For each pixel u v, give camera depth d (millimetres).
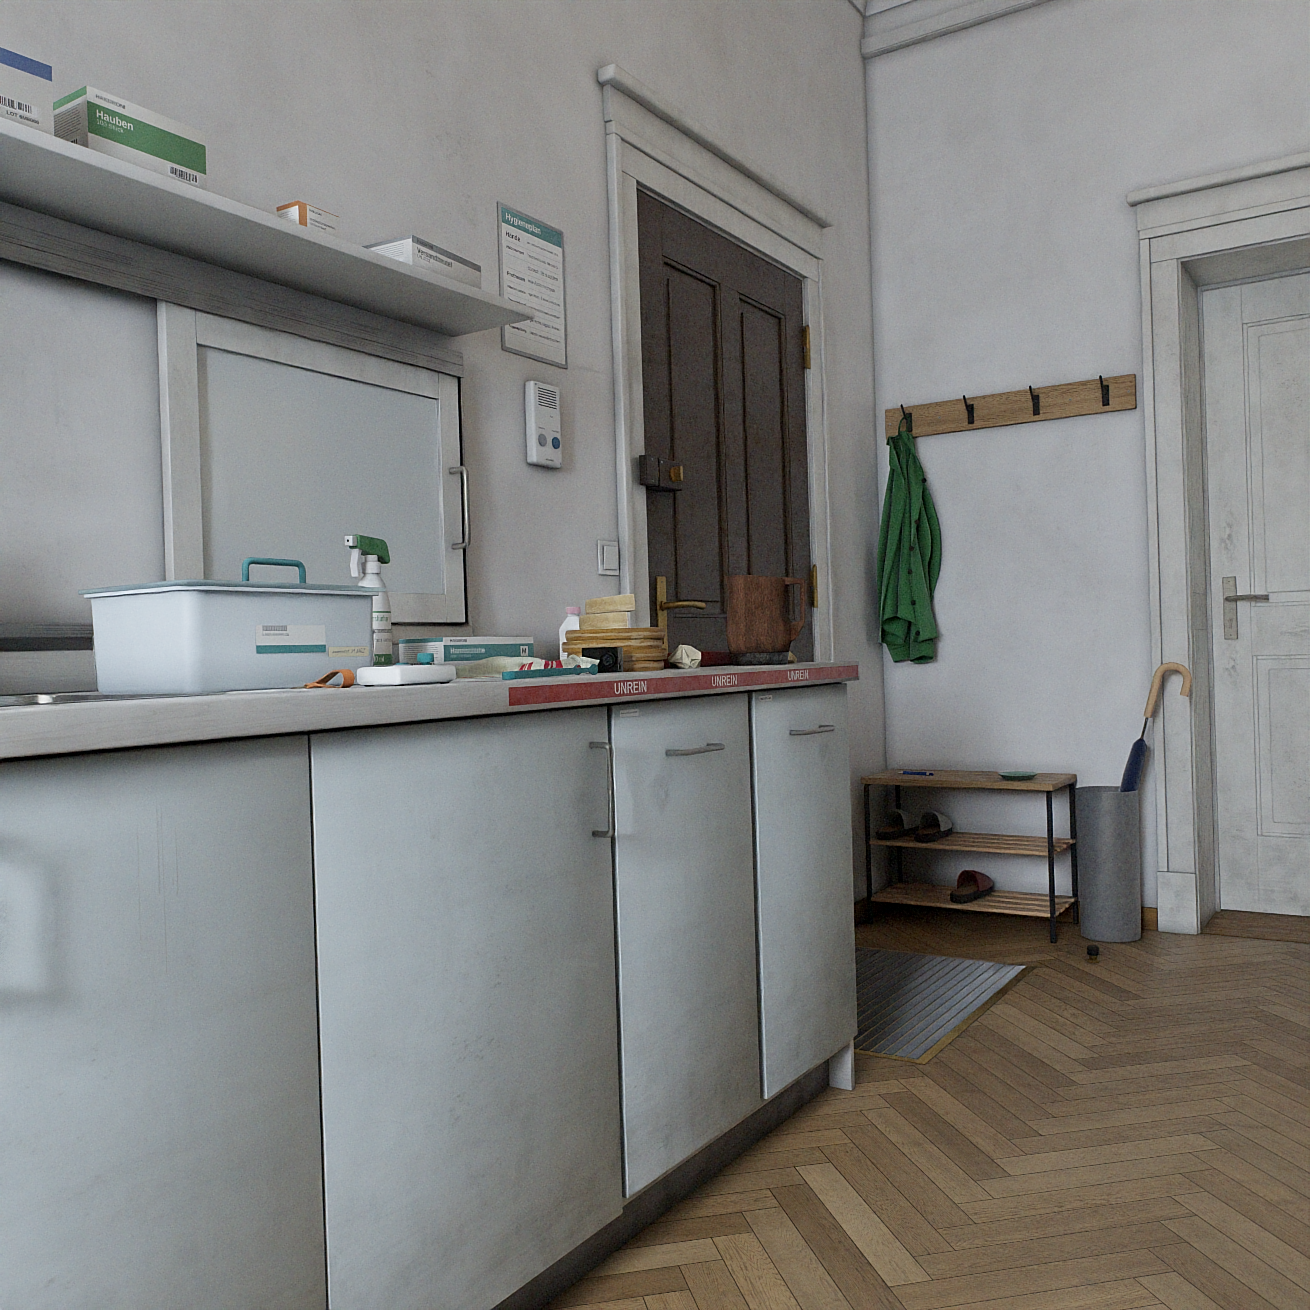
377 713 1341
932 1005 3060
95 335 1755
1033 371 3972
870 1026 2906
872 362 4261
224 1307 1177
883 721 4266
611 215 2874
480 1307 1490
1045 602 3966
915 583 4042
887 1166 2130
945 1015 2974
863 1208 1974
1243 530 3961
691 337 3210
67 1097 1048
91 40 1761
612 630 2017
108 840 1086
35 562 1671
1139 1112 2337
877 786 4205
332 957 1304
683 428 3163
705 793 1985
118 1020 1090
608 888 1744
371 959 1352
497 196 2535
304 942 1272
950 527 4137
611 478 2867
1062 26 3899
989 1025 2896
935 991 3187
